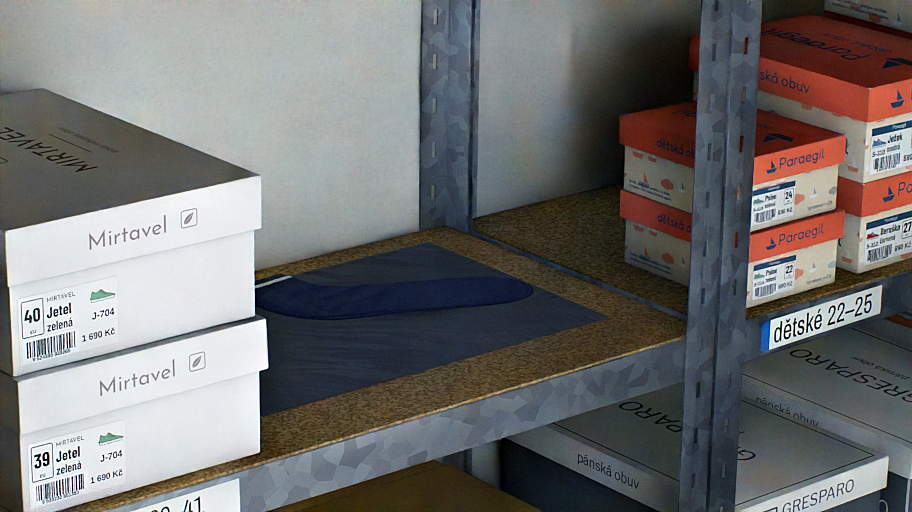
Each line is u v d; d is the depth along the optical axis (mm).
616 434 2736
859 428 2764
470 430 2267
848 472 2654
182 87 2464
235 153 2525
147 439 2065
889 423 2775
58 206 1984
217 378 2088
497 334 2410
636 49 2837
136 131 2179
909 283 2609
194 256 2050
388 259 2603
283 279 2528
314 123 2578
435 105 2673
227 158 2520
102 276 1999
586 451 2709
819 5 3010
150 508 2061
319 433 2185
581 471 2722
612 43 2812
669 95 2889
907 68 2585
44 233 1950
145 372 2040
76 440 2020
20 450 1990
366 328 2418
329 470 2174
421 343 2384
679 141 2501
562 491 2760
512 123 2748
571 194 2816
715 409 2465
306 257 2616
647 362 2389
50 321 1978
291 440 2170
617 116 2845
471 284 2524
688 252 2532
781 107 2615
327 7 2550
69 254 1969
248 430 2129
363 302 2471
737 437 2496
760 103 2636
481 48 2693
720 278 2421
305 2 2531
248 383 2116
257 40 2506
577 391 2340
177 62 2452
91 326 2004
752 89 2381
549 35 2749
